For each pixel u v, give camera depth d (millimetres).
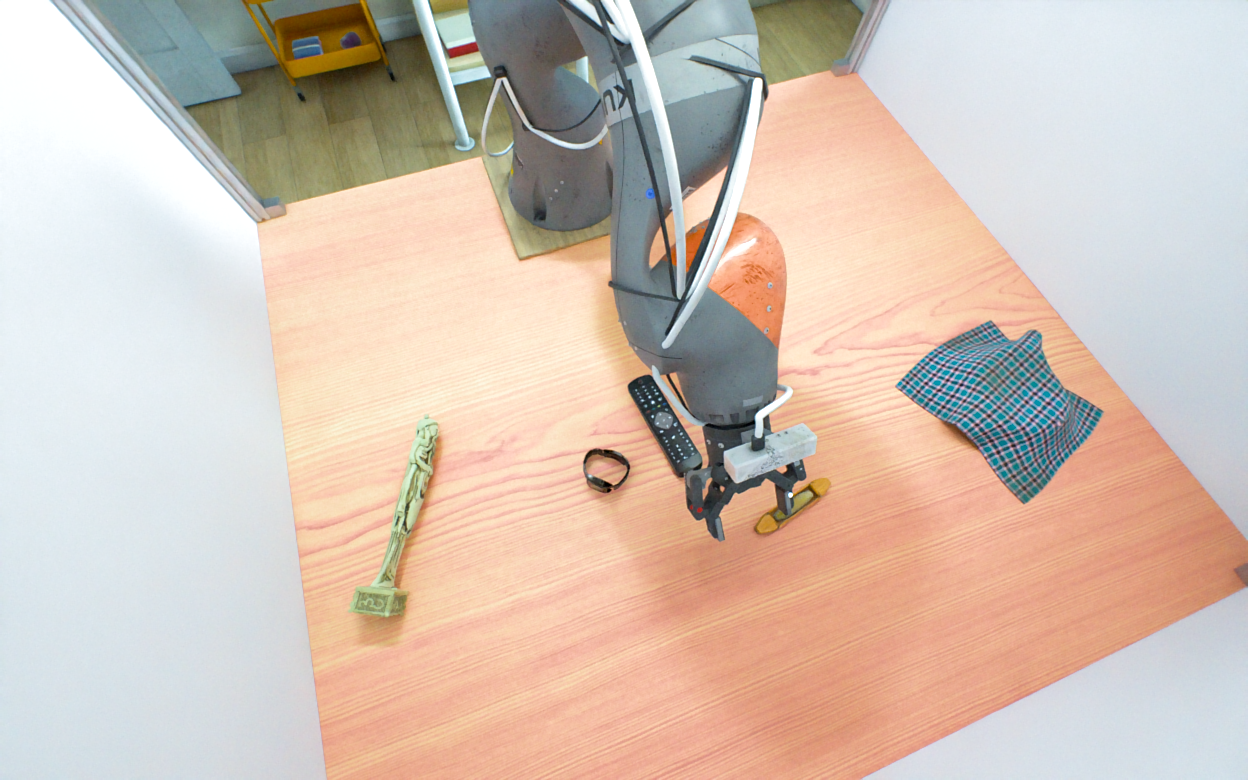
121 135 693
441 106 2387
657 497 816
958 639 741
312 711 679
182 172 813
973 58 963
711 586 764
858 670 723
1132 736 541
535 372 901
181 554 552
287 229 1017
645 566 774
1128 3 733
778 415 876
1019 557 789
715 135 388
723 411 506
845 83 1220
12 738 352
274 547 719
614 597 756
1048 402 833
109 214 619
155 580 508
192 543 572
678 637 736
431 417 864
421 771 667
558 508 806
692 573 771
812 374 908
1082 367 923
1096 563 787
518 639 731
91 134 635
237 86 2371
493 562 772
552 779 666
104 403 520
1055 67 843
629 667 719
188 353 677
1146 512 820
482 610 746
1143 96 750
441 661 718
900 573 776
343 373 894
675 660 724
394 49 2544
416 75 2470
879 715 701
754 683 714
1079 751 551
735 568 775
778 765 677
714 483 601
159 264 680
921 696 711
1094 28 778
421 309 949
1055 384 843
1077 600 765
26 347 458
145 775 433
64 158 578
